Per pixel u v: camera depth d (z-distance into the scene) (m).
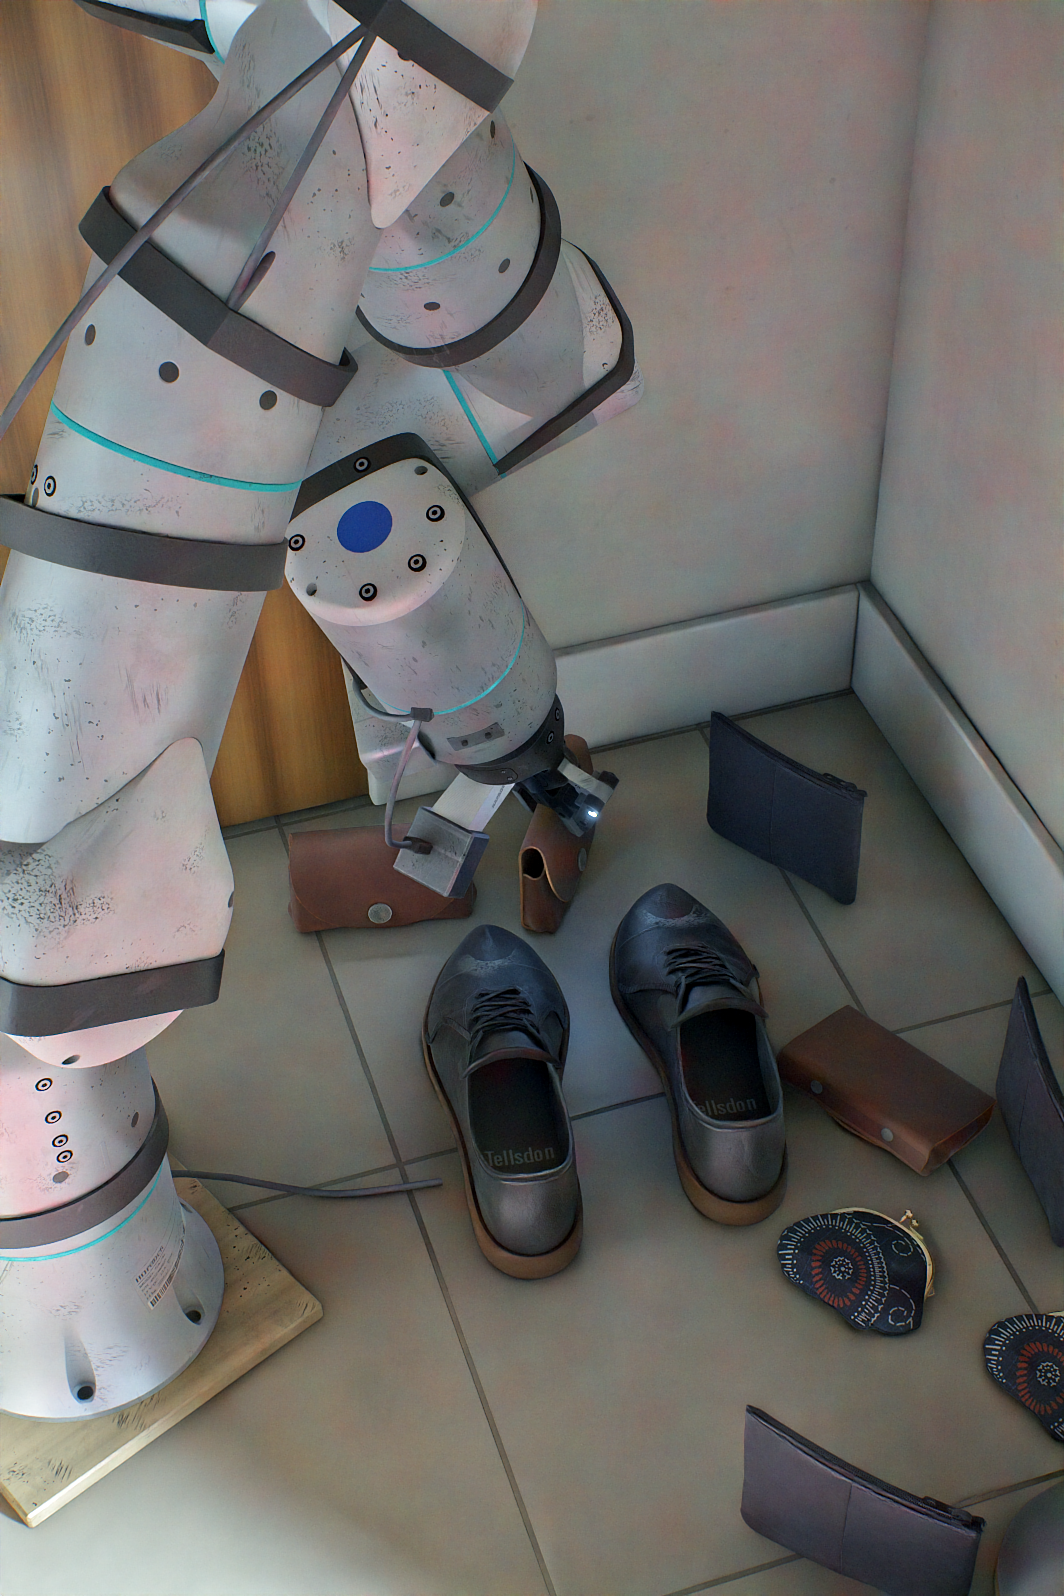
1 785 0.936
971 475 1.415
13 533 0.921
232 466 0.891
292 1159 1.362
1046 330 1.280
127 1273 1.191
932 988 1.450
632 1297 1.286
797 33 1.313
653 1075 1.403
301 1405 1.240
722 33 1.299
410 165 0.873
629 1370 1.252
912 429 1.485
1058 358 1.274
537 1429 1.227
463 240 1.068
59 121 1.199
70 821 0.932
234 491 0.896
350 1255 1.311
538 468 1.459
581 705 1.588
